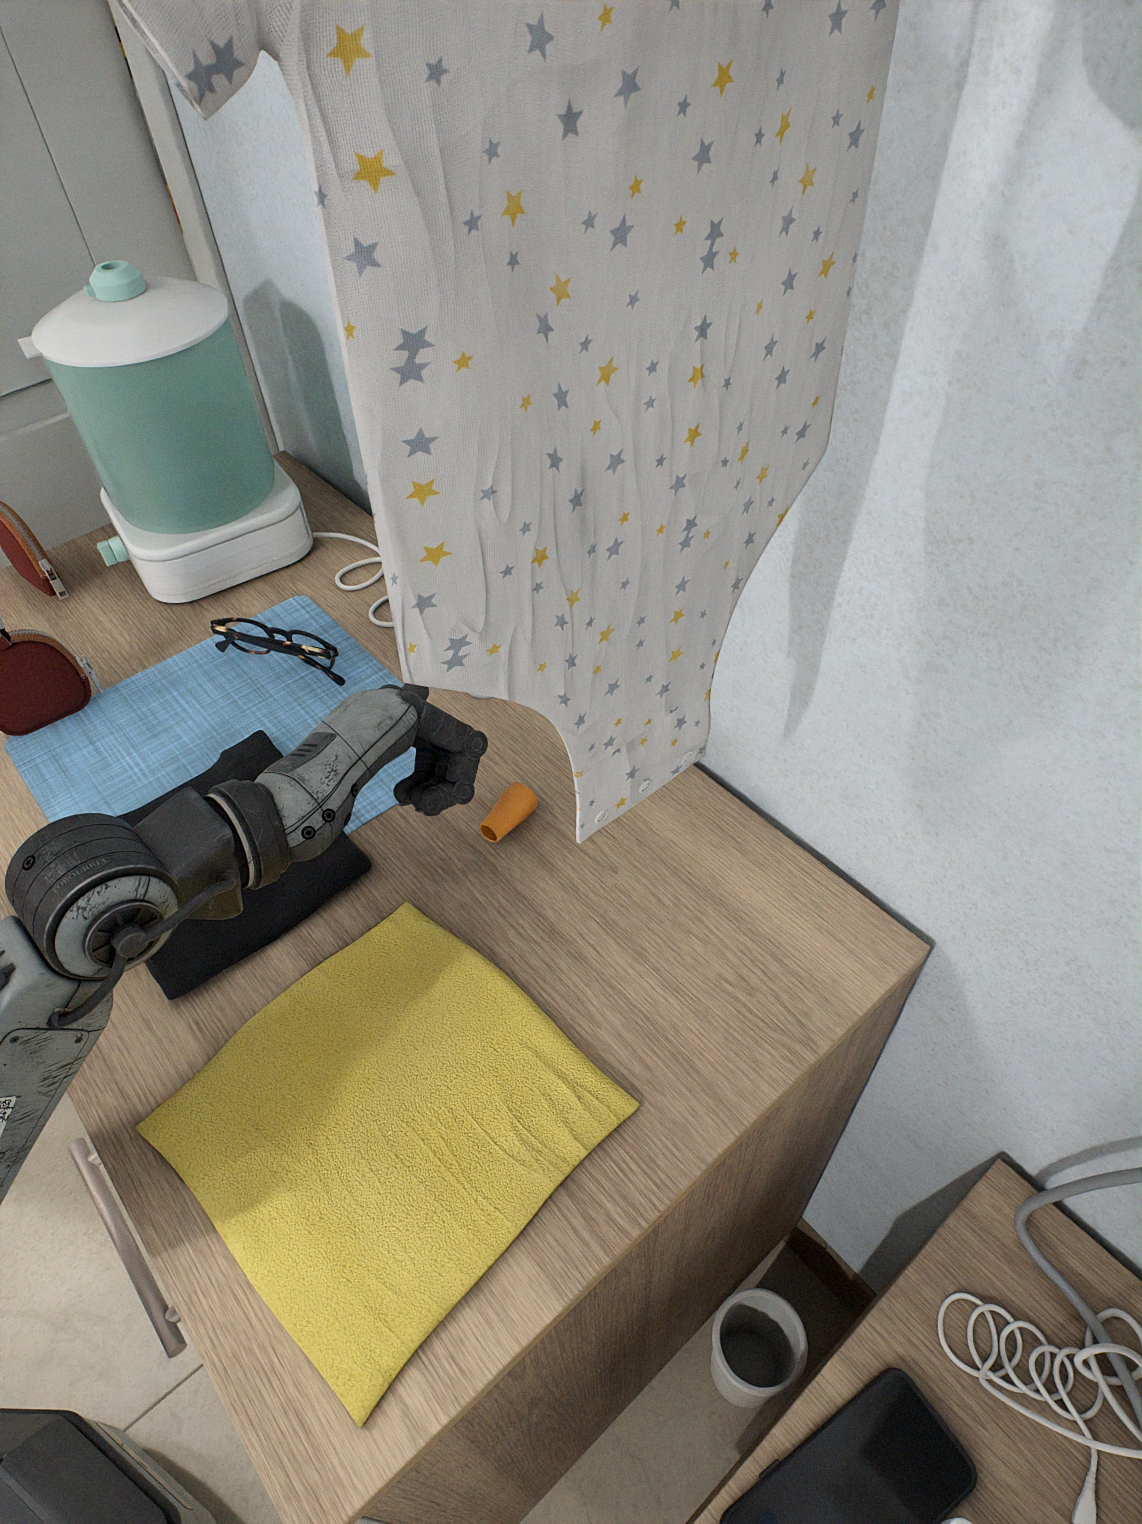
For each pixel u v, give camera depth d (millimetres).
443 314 248
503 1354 488
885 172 397
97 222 953
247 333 1032
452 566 307
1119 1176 555
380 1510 480
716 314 317
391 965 637
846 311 376
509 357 269
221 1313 506
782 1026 602
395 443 267
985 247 382
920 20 357
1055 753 486
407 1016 611
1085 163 340
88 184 930
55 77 868
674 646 425
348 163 215
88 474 1086
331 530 989
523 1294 506
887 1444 586
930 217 393
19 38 836
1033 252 369
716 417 350
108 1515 862
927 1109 772
